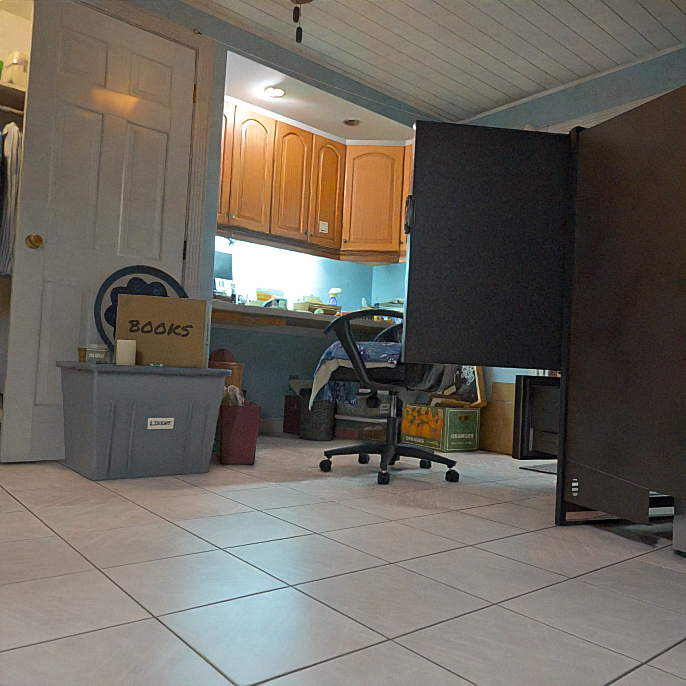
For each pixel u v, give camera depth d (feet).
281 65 11.321
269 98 12.436
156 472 8.206
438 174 6.768
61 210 8.900
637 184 6.028
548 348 6.833
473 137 6.820
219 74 10.507
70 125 8.970
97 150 9.247
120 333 8.300
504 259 6.814
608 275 6.292
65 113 8.925
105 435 7.730
